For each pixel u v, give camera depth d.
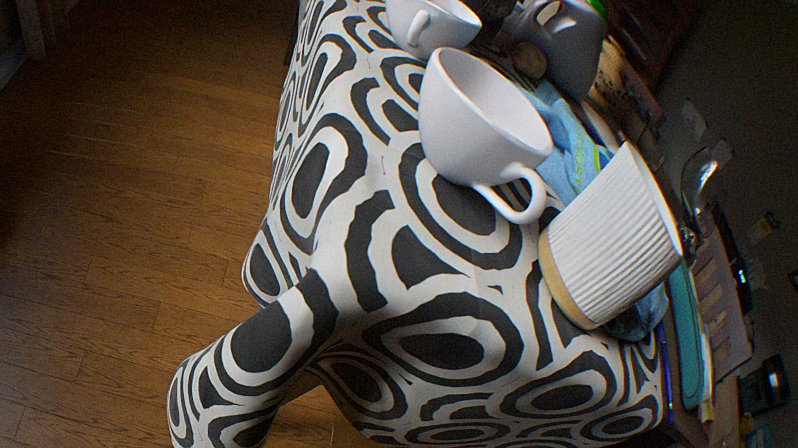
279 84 1.321
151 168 1.149
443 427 0.282
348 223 0.180
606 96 0.282
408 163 0.201
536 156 0.134
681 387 0.147
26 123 1.225
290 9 1.580
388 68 0.239
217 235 1.067
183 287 1.011
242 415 0.280
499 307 0.166
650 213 0.078
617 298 0.124
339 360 0.301
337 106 0.216
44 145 1.185
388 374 0.265
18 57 1.332
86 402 0.909
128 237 1.061
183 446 0.394
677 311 0.164
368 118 0.211
